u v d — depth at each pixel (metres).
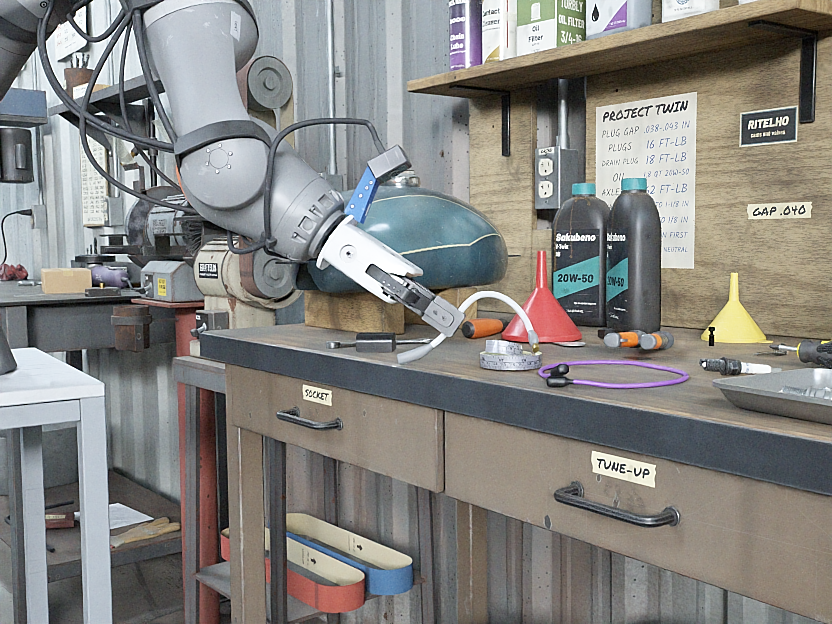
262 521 1.549
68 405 1.104
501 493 0.996
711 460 0.768
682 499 0.813
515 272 1.777
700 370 1.033
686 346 1.250
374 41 2.180
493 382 0.978
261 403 1.409
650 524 0.802
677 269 1.487
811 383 0.879
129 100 3.072
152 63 1.075
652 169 1.513
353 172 2.280
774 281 1.357
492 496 1.008
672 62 1.472
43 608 1.508
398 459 1.140
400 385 1.101
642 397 0.868
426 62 2.037
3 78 1.203
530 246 1.741
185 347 2.290
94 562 1.130
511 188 1.772
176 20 1.050
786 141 1.329
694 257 1.461
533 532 1.826
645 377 0.987
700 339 1.329
